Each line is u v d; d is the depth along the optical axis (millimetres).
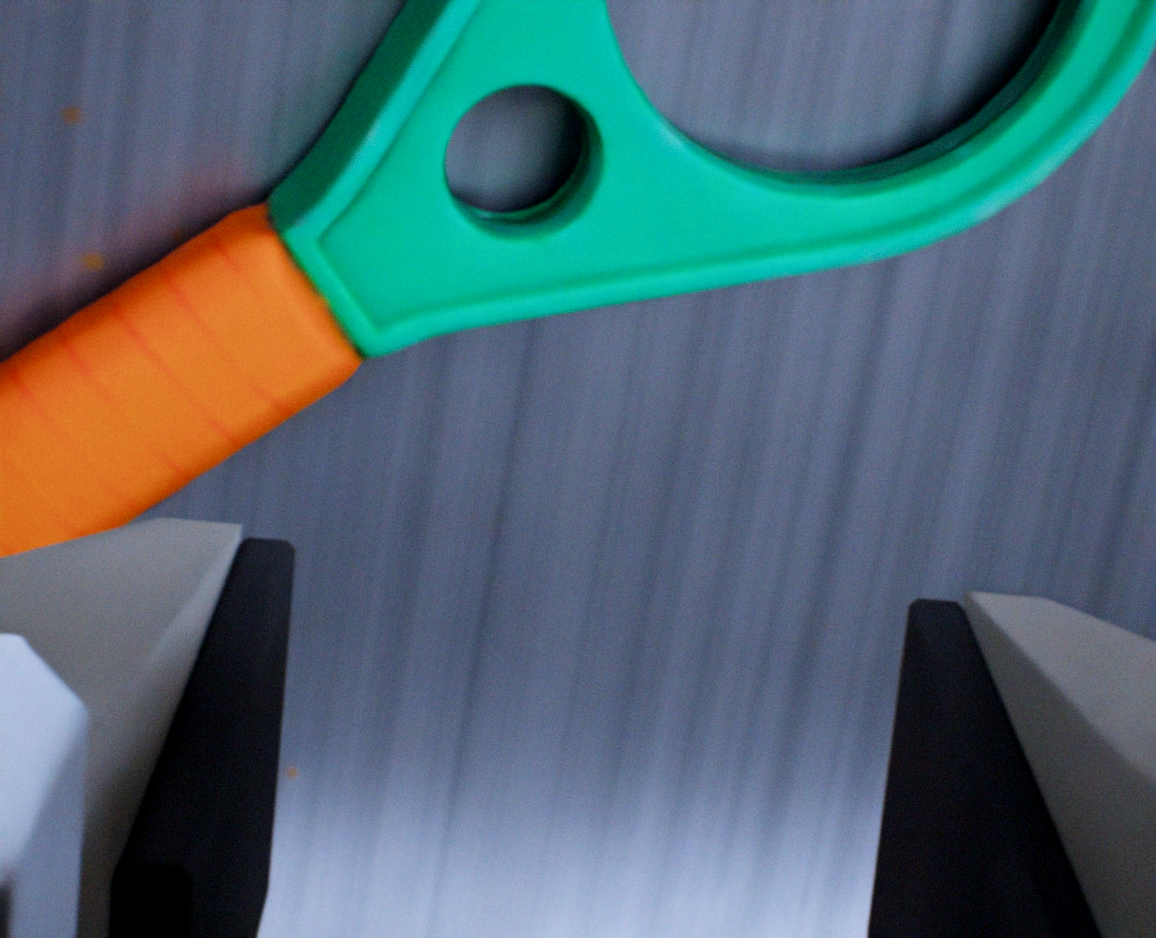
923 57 299
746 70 295
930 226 292
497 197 295
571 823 324
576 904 328
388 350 284
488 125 292
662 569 314
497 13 276
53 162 284
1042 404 317
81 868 73
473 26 276
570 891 327
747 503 314
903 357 311
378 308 284
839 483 315
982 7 298
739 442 311
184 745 89
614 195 285
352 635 310
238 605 103
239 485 301
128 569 98
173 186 287
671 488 311
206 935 87
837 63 297
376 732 315
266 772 106
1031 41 301
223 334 279
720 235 289
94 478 282
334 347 283
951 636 107
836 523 317
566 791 322
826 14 295
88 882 75
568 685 317
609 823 325
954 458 317
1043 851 88
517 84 279
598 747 321
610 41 280
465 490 306
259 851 107
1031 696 96
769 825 329
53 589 93
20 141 282
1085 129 292
